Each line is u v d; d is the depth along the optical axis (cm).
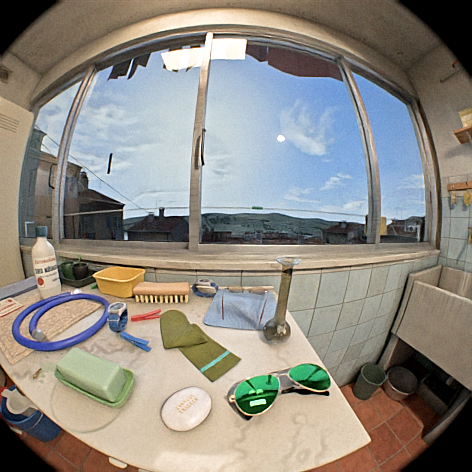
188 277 48.3
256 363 18.7
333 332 51.6
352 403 42.3
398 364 48.7
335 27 32.0
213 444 6.8
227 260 49.5
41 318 16.4
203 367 17.6
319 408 9.5
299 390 12.7
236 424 9.2
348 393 50.3
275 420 9.3
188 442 6.7
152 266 46.7
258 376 14.5
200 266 46.7
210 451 6.0
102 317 23.3
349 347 53.1
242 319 30.6
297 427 7.9
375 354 55.2
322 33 35.3
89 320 22.9
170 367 17.1
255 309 34.6
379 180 49.3
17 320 10.9
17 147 32.7
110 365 11.8
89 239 55.7
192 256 51.1
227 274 48.3
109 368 11.3
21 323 11.8
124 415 7.9
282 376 15.7
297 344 21.9
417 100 39.4
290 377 13.6
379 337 53.5
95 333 19.9
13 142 28.5
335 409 8.7
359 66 43.0
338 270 48.6
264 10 33.2
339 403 9.2
